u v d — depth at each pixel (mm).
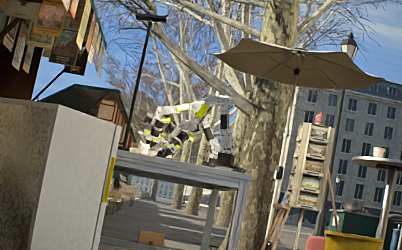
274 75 7381
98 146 2619
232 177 3149
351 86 6962
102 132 2634
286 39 8874
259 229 8394
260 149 8595
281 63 6683
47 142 2350
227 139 3505
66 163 2441
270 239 5747
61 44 5232
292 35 8938
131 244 4379
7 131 2452
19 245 2318
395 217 6277
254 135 8699
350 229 7062
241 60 6928
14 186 2382
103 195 2689
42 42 4820
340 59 6079
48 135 2355
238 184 3167
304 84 7348
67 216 2479
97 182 2640
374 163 4317
